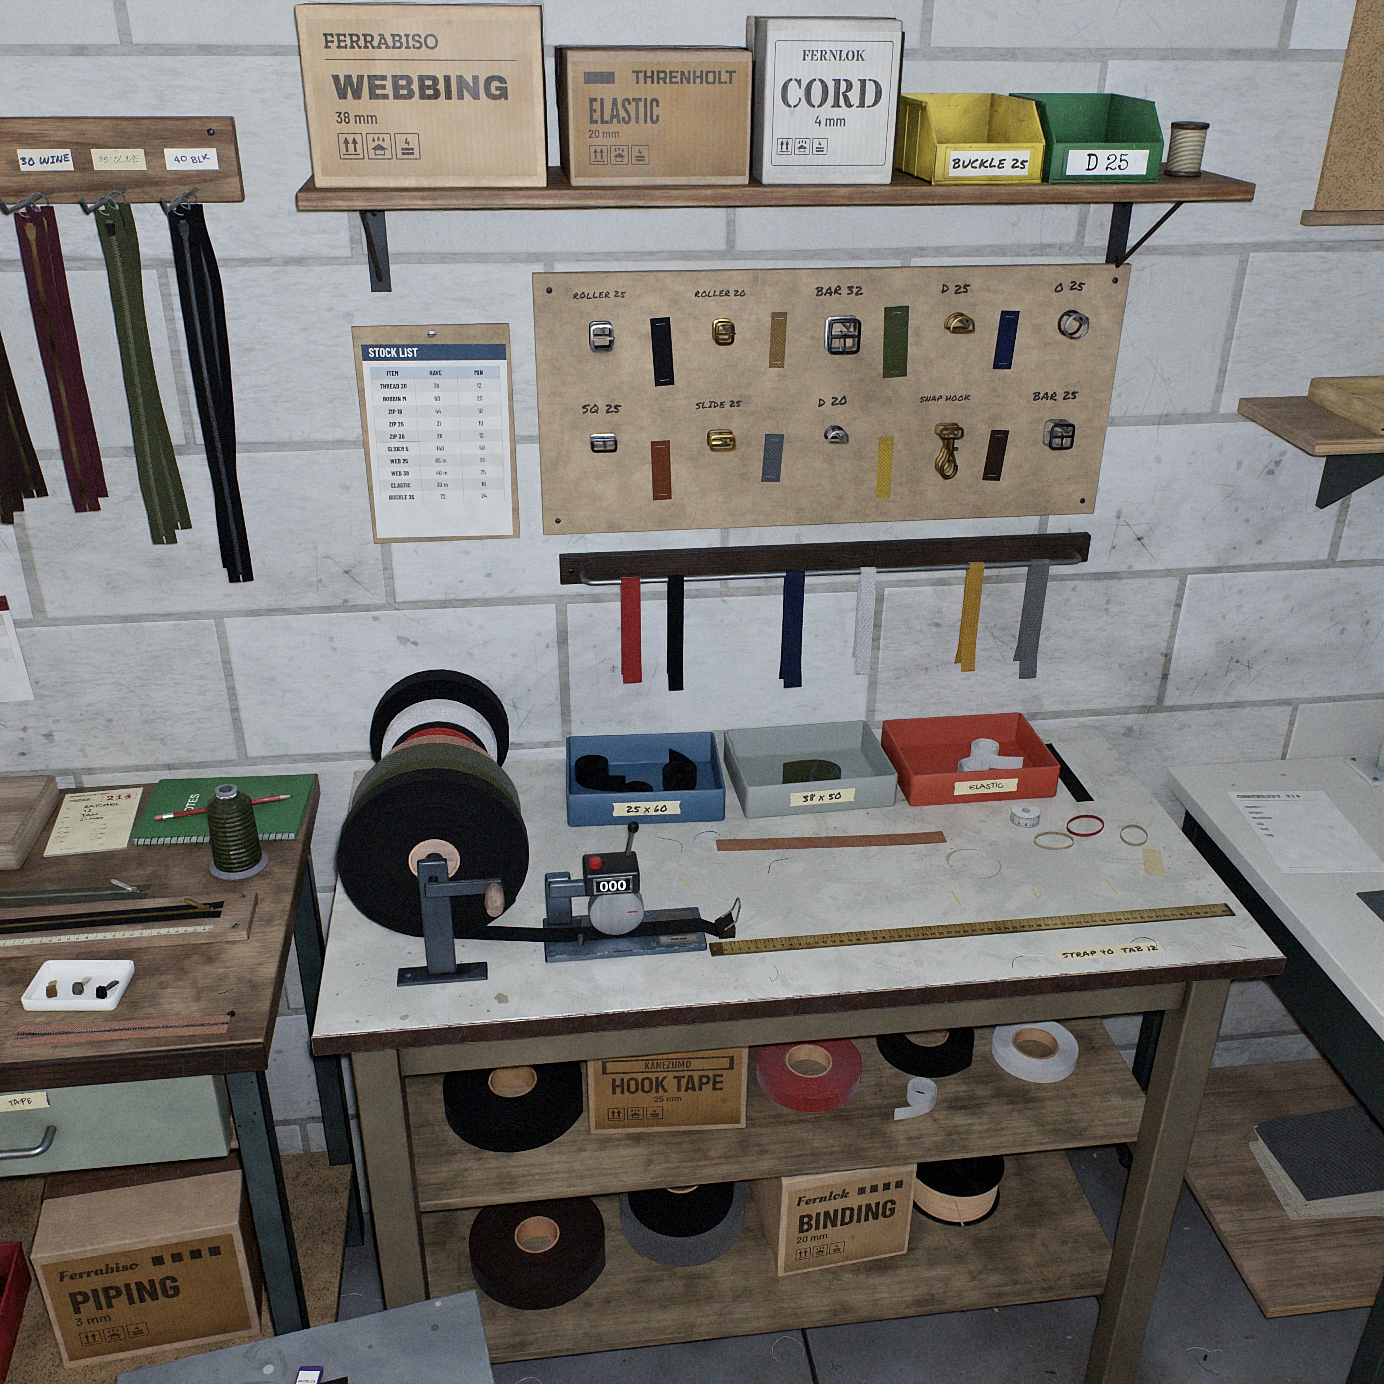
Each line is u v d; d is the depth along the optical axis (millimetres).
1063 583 1963
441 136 1404
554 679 1925
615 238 1660
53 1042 1439
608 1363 2099
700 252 1684
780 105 1441
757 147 1488
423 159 1413
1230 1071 2405
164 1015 1480
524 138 1411
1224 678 2074
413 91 1383
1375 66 1673
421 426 1726
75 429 1559
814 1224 1940
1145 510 1926
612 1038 1579
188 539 1762
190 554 1771
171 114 1535
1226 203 1740
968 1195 2037
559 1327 1906
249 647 1840
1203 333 1818
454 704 1691
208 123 1524
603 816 1812
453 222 1627
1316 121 1708
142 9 1486
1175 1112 1745
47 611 1780
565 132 1446
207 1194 1864
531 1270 1945
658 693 1957
